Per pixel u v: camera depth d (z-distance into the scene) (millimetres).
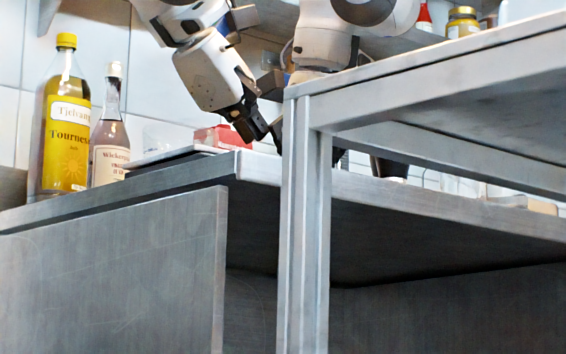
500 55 1276
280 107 2556
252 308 2424
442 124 1580
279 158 1678
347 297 2562
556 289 2176
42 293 1964
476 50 1303
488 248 2131
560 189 1756
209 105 1985
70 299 1900
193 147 1805
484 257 2219
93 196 1897
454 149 1626
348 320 2549
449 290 2359
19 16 2226
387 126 1553
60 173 2070
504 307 2255
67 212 1946
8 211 2088
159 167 1868
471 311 2311
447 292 2362
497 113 1525
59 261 1941
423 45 2605
